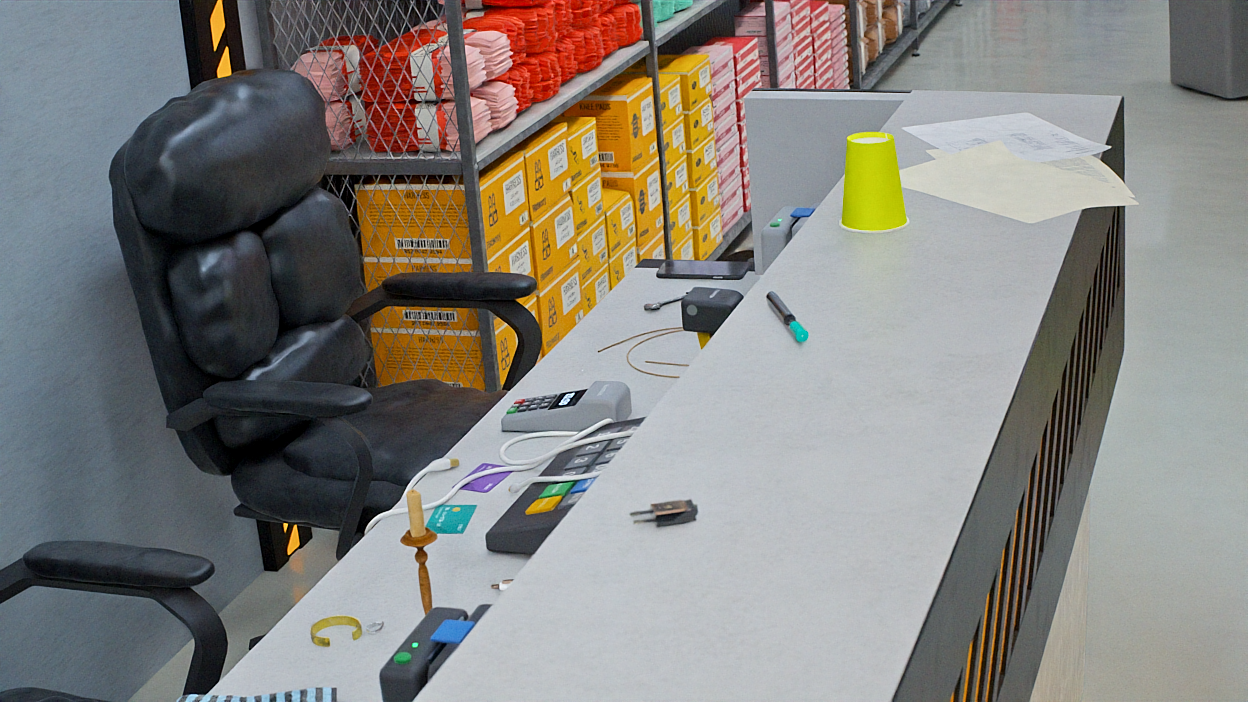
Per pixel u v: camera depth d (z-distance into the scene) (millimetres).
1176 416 4522
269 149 3416
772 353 2097
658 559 1670
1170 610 3669
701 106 5437
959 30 8823
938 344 2077
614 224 4839
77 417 3536
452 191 4067
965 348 2059
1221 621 3606
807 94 3200
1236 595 3692
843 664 1476
